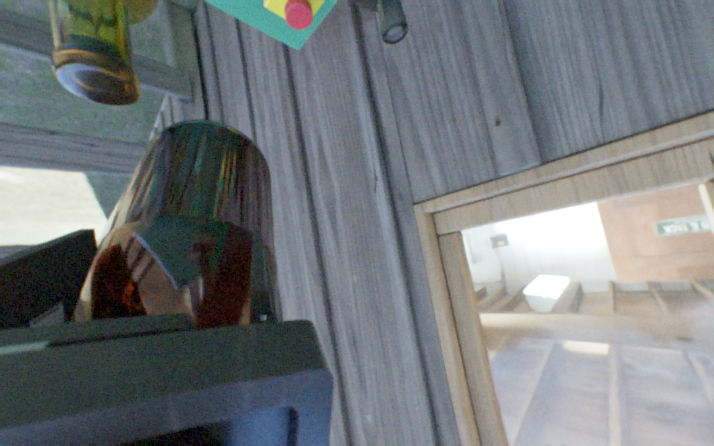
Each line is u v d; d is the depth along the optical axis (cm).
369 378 63.0
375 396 61.9
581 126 34.6
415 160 51.6
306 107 74.5
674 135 29.3
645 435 157.1
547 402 197.4
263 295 9.5
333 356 69.5
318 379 5.2
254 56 93.6
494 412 46.5
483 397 47.4
